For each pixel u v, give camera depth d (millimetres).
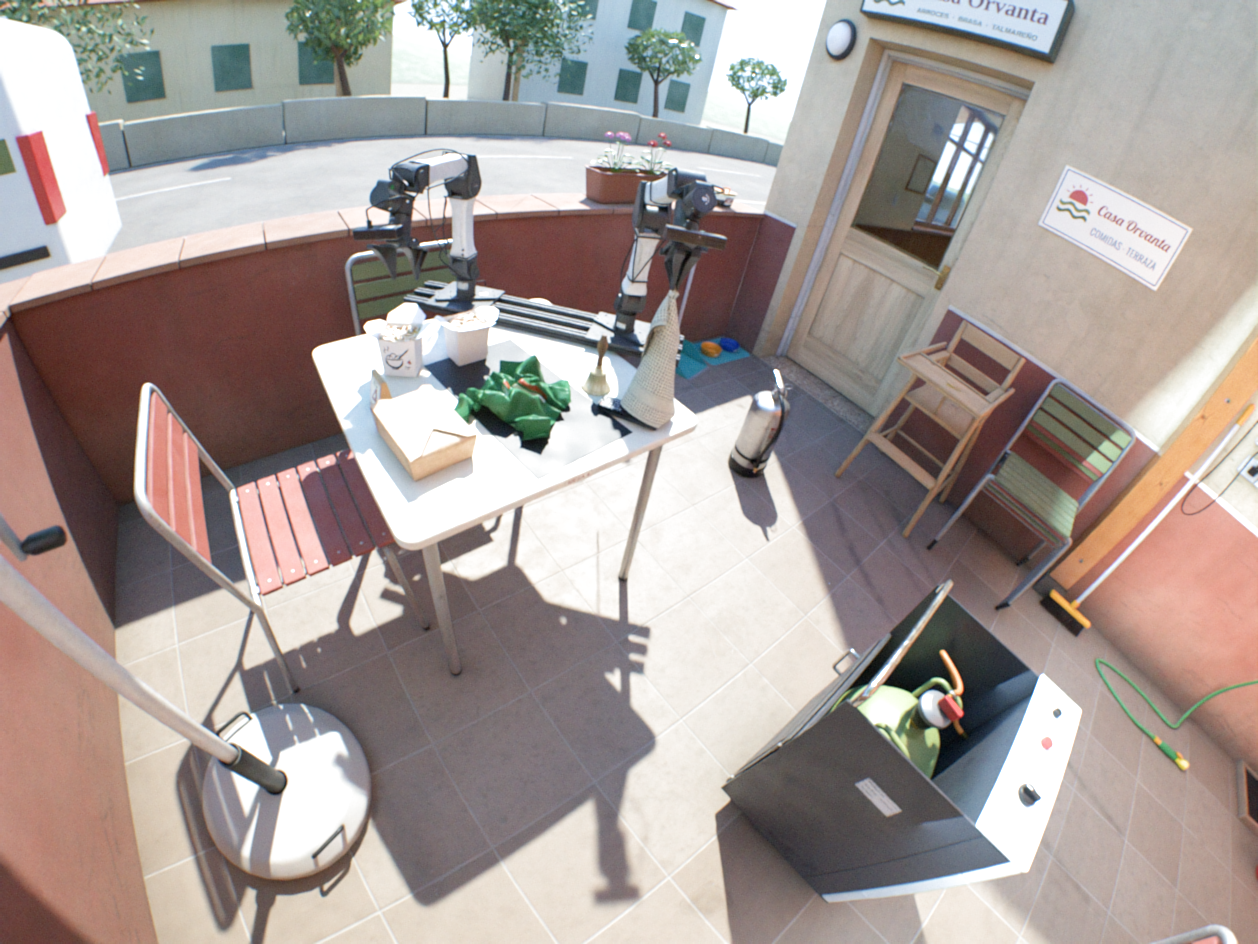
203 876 735
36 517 842
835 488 2379
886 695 948
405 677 1304
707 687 1483
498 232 1914
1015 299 1916
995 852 546
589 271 2358
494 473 999
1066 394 1754
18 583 323
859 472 2524
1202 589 1466
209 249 1232
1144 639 1718
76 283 962
